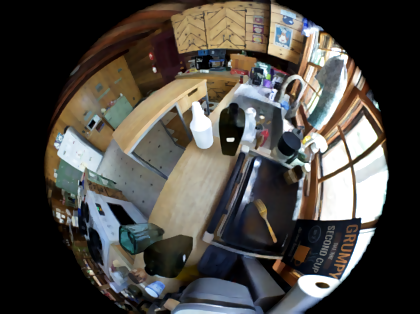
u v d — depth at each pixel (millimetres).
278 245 202
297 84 550
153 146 1700
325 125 251
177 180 447
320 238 124
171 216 377
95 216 313
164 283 201
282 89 342
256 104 954
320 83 170
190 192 421
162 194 420
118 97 1696
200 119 354
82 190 418
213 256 272
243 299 51
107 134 1763
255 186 292
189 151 509
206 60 1058
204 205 395
